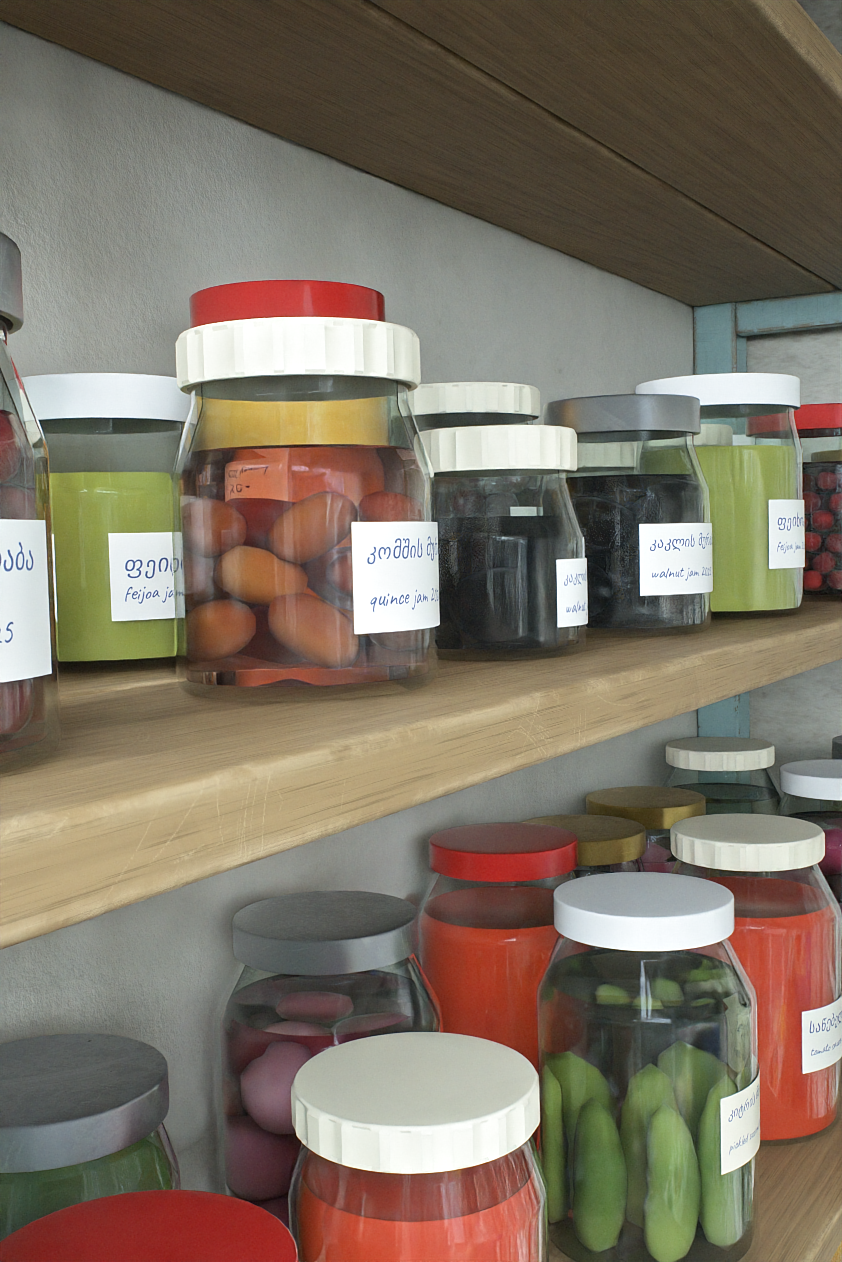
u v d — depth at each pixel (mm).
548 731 373
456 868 731
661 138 706
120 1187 472
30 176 549
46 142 556
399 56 578
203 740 292
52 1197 466
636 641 548
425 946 746
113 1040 507
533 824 794
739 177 786
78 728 318
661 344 1162
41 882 213
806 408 826
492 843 747
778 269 1059
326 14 531
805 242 964
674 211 863
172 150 623
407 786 309
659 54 584
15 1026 548
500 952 716
